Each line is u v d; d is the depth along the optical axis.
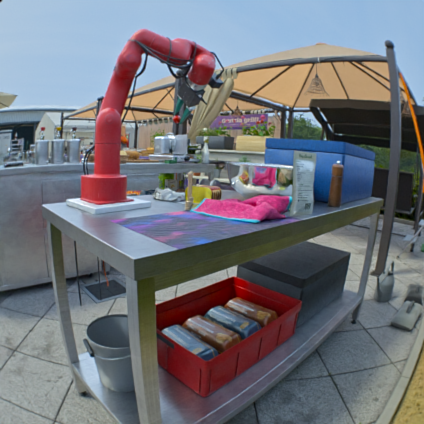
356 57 2.424
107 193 0.857
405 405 0.919
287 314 1.196
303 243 1.878
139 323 0.527
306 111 6.110
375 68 3.249
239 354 0.989
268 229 0.743
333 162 1.193
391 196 2.401
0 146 14.347
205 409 0.849
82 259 2.118
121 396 0.867
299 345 1.225
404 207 3.764
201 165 2.859
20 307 1.657
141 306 0.524
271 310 1.325
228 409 0.852
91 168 2.029
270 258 1.573
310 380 1.245
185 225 0.720
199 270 0.619
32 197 1.771
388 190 2.416
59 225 0.760
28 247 1.800
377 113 3.823
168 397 0.894
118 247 0.532
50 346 1.343
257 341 1.071
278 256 1.610
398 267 2.766
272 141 1.381
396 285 2.315
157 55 0.858
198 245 0.581
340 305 1.591
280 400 1.122
